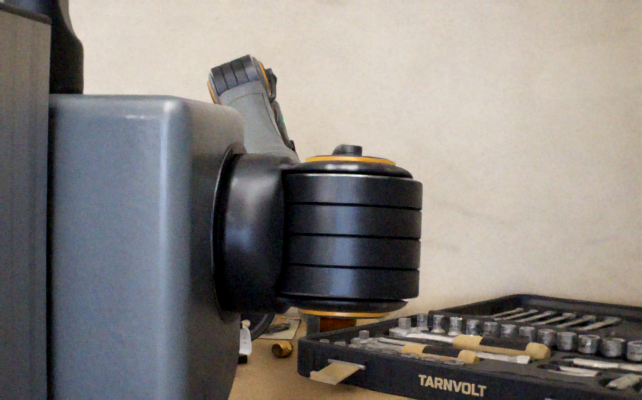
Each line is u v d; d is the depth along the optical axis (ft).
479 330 4.768
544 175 5.898
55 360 1.956
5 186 1.701
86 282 1.937
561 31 5.863
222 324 2.211
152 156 1.904
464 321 4.829
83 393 1.949
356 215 2.089
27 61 1.766
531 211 5.903
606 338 4.257
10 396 1.736
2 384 1.704
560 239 5.927
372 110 5.790
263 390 3.938
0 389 1.696
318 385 4.052
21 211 1.767
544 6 5.846
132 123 1.908
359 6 5.752
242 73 4.043
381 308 2.134
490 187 5.873
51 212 1.942
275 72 5.730
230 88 4.037
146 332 1.922
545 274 5.930
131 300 1.924
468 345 4.413
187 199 1.929
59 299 1.948
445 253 5.870
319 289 2.092
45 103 1.852
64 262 1.943
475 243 5.883
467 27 5.813
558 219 5.920
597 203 5.936
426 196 5.843
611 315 5.423
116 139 1.914
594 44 5.885
